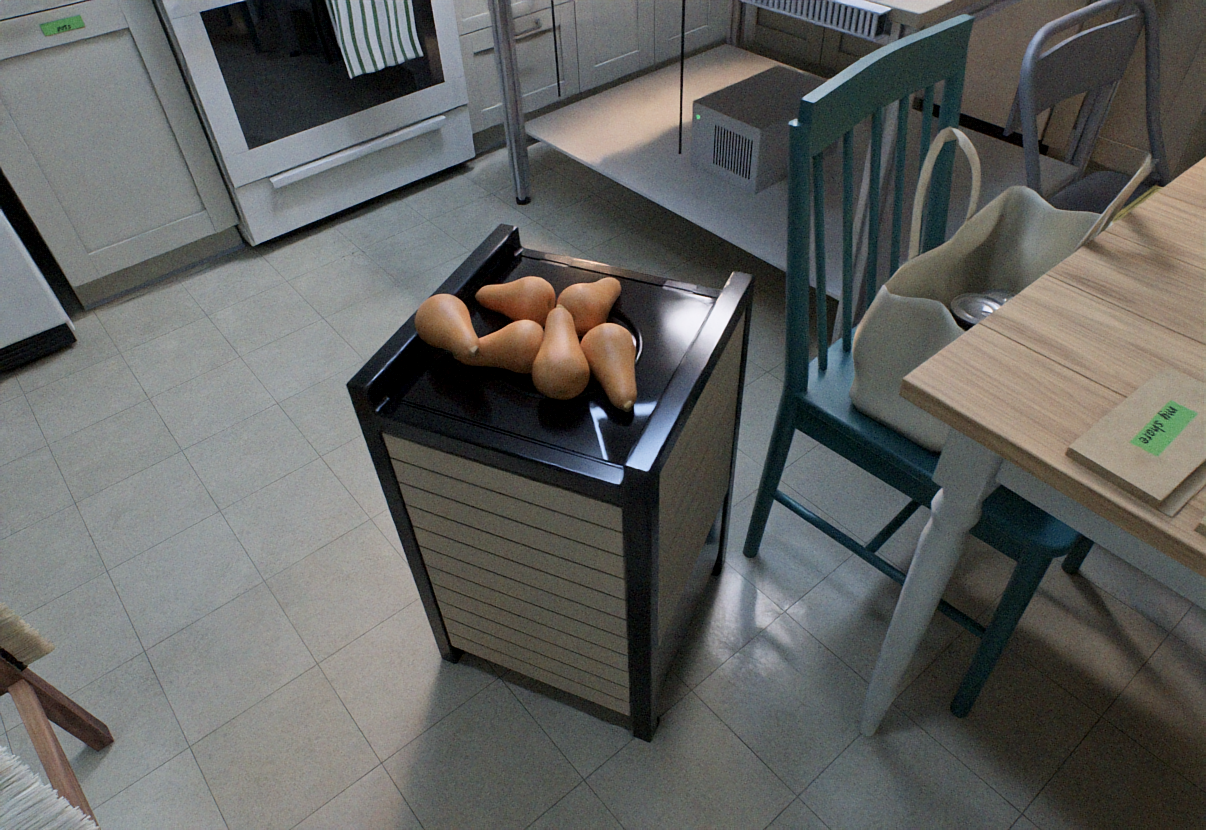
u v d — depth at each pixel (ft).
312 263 7.742
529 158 9.043
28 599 5.144
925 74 3.738
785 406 4.114
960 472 2.839
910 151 7.215
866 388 3.778
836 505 5.409
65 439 6.172
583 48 9.093
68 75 6.213
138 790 4.257
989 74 8.160
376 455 3.514
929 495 3.737
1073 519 2.632
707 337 3.359
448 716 4.480
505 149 9.223
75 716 4.086
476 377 3.406
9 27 5.827
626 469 2.877
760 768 4.207
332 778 4.261
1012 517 3.428
